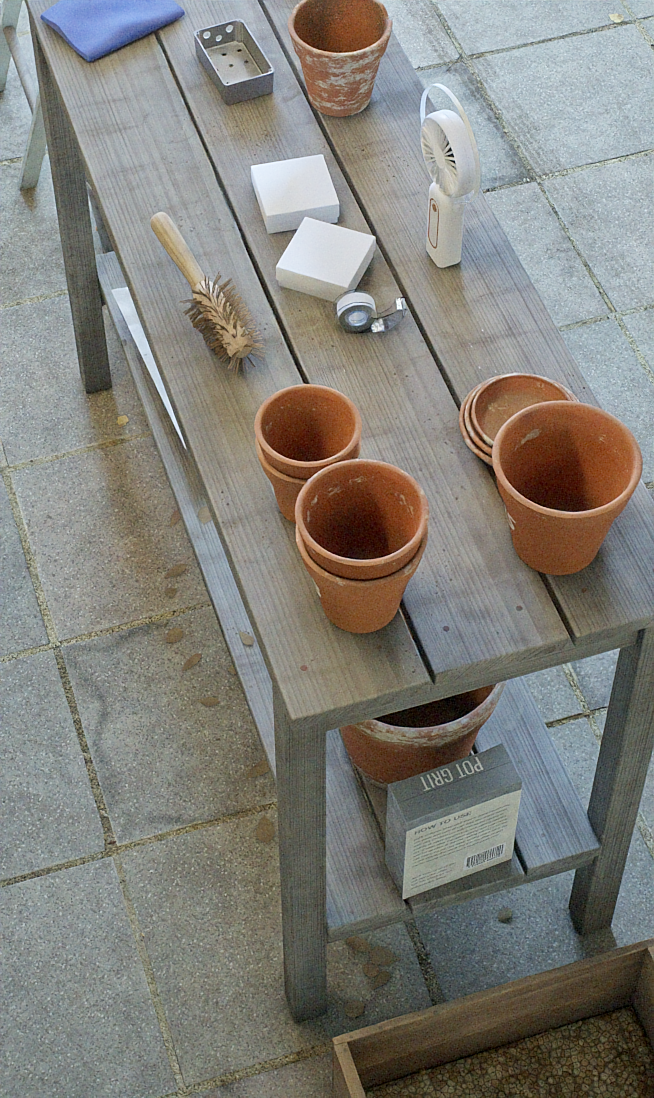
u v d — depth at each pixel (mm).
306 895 2314
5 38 3708
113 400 3283
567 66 3801
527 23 3888
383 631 2015
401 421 2195
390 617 2010
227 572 2730
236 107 2542
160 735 2865
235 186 2447
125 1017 2591
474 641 2004
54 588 3039
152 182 2456
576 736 2847
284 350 2268
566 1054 2501
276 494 2081
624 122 3693
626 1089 2462
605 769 2357
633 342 3337
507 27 3882
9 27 3684
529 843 2451
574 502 2094
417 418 2197
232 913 2682
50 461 3202
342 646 2005
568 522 1939
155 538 3096
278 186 2397
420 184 2441
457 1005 2380
